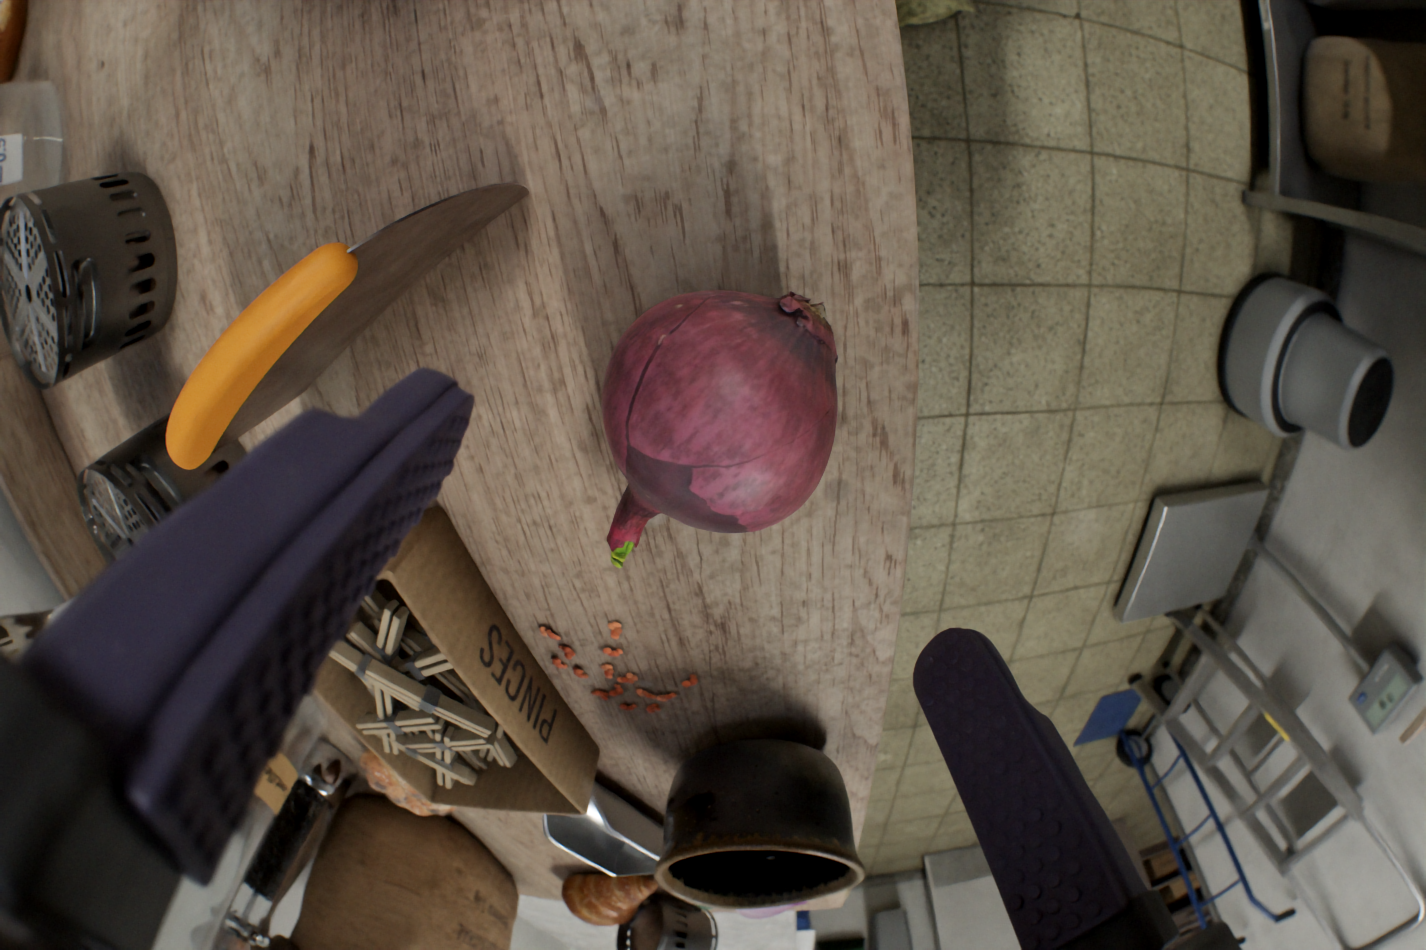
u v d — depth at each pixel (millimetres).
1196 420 1065
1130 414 1077
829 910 2435
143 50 100
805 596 241
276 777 265
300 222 159
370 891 315
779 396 124
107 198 112
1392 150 318
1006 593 1375
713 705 287
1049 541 1279
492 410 201
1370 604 697
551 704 276
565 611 254
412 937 297
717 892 268
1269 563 1095
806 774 252
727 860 289
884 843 2288
